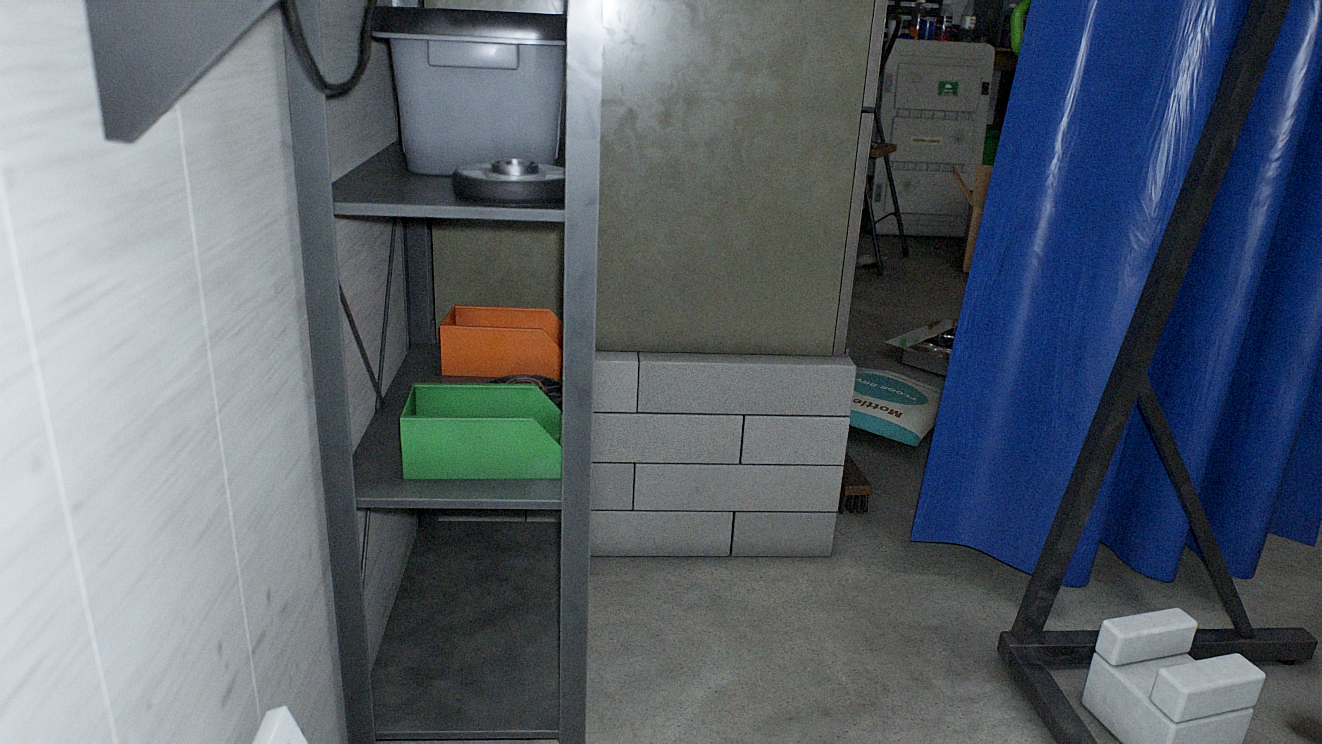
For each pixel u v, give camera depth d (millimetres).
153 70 564
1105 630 1394
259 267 866
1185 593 1766
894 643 1581
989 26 4727
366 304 1296
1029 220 1536
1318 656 1598
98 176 574
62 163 533
